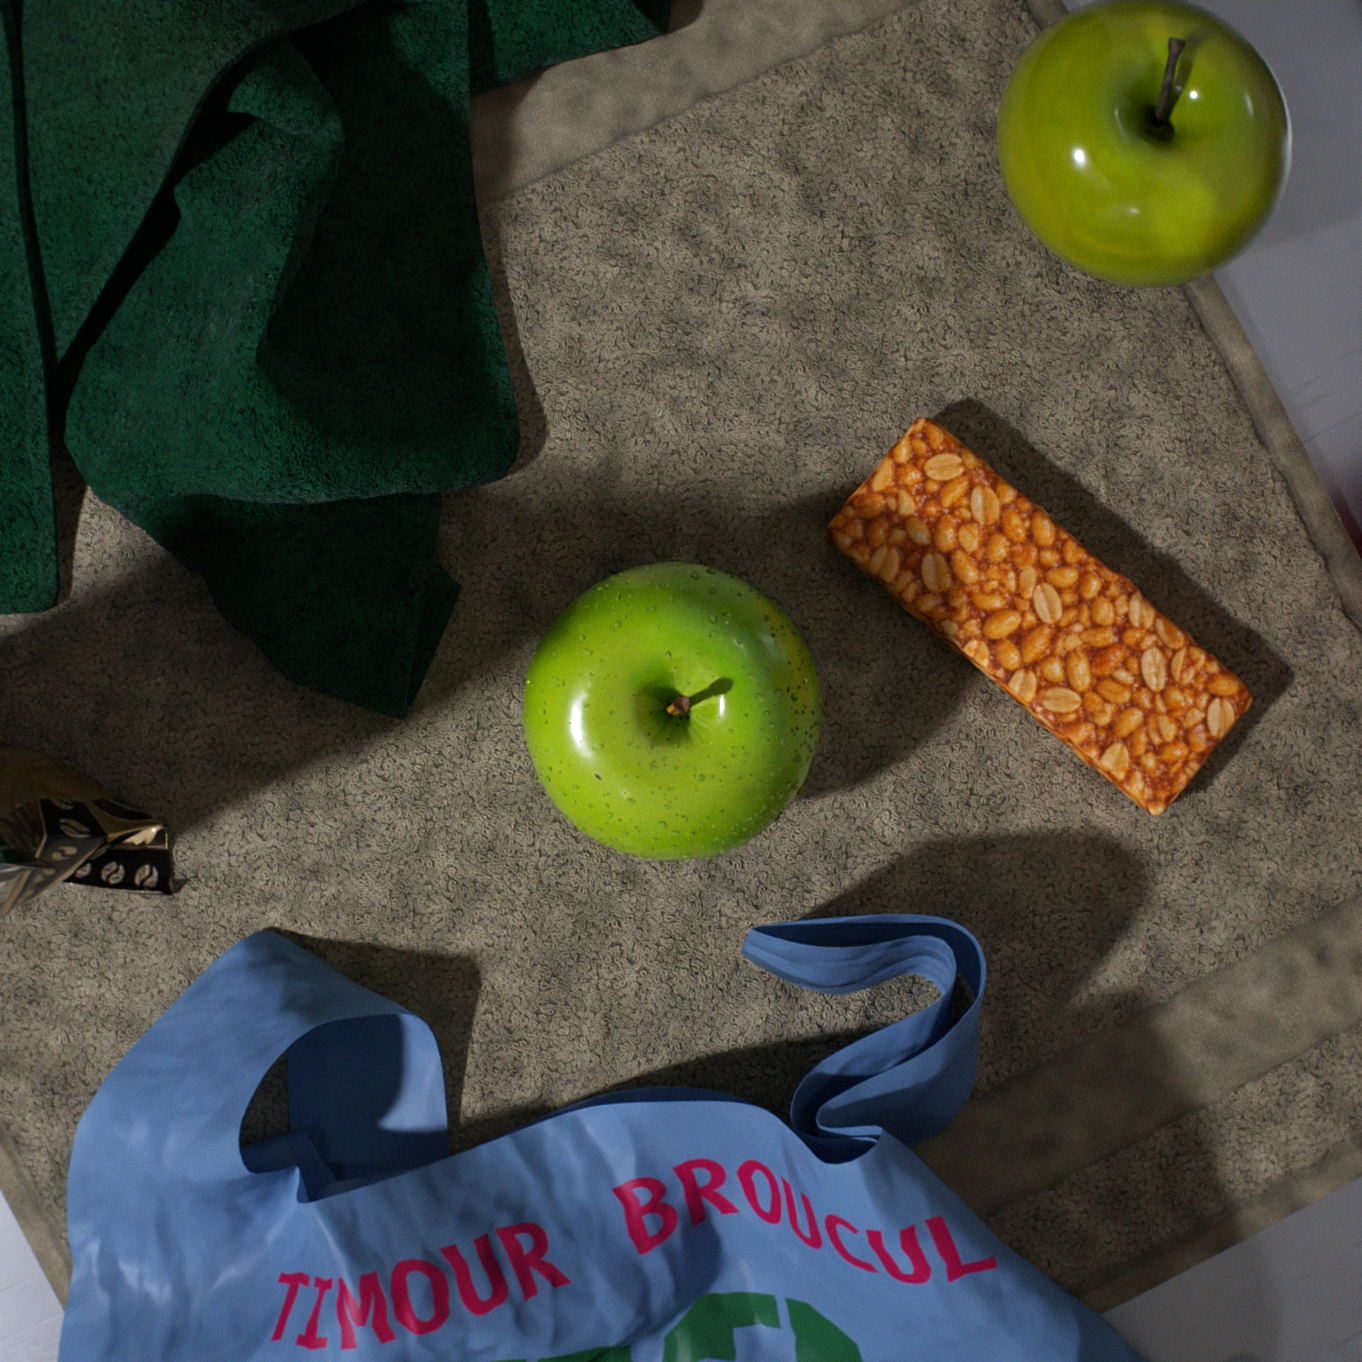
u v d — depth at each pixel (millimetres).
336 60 637
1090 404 664
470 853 658
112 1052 656
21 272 626
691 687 601
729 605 599
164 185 636
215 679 660
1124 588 647
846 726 661
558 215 664
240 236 614
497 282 664
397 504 646
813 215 665
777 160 666
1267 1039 658
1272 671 662
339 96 637
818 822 659
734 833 610
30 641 660
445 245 658
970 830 660
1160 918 659
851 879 659
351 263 649
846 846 659
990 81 667
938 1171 656
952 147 666
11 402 641
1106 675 646
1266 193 608
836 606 662
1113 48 599
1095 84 598
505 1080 656
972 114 667
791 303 664
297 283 644
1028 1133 657
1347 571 663
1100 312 665
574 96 666
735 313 664
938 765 660
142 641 660
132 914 657
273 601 633
